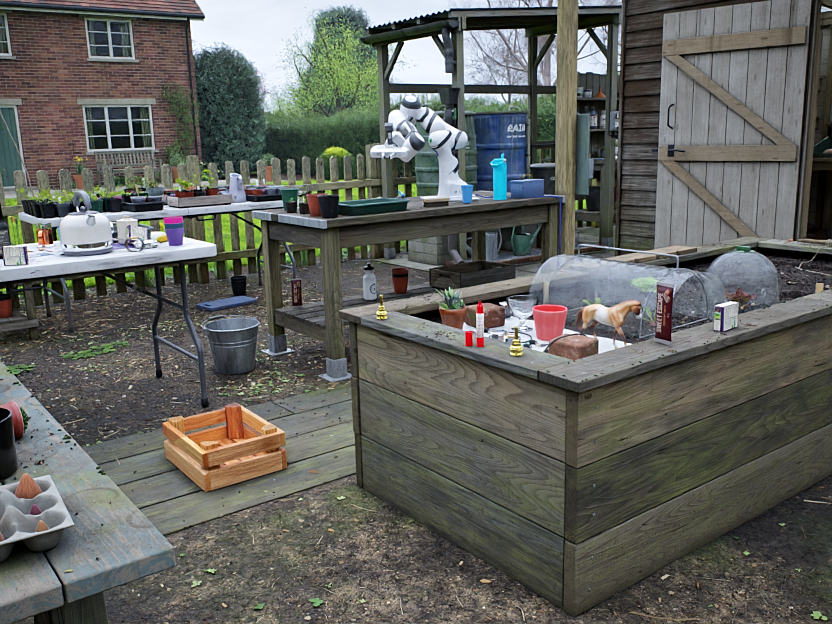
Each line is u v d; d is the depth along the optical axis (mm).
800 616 1964
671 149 5437
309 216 3976
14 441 1033
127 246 3345
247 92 24406
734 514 2380
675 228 5590
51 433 1160
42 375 4204
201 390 3613
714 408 2218
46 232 3559
